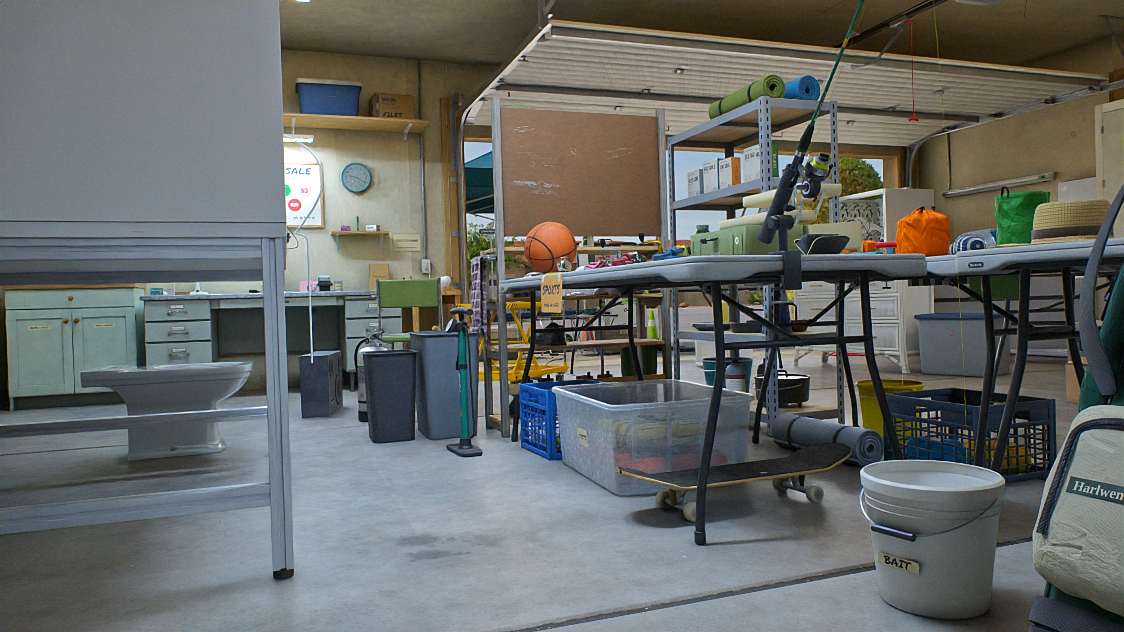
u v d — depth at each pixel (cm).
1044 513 93.4
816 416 357.0
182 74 176.3
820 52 543.8
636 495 253.5
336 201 650.3
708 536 208.0
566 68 555.1
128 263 264.0
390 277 665.6
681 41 507.5
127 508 175.2
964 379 550.0
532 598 168.2
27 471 322.7
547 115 377.2
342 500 258.5
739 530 212.5
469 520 230.2
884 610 156.4
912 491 150.1
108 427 311.4
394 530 222.2
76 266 271.8
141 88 173.5
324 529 225.3
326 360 457.8
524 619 157.2
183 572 191.8
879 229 801.9
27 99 166.3
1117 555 84.7
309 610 165.3
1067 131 700.0
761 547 197.6
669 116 697.4
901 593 155.0
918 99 675.7
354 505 251.5
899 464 173.4
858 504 234.9
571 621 157.4
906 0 569.8
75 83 169.3
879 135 796.5
